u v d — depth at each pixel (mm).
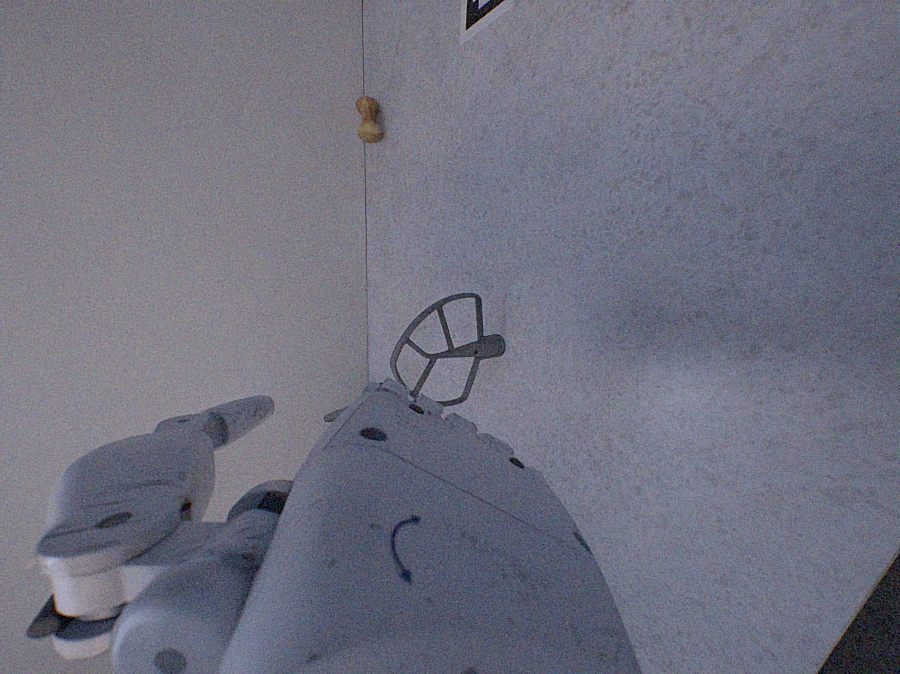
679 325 250
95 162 410
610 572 329
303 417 686
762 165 203
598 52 268
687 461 259
